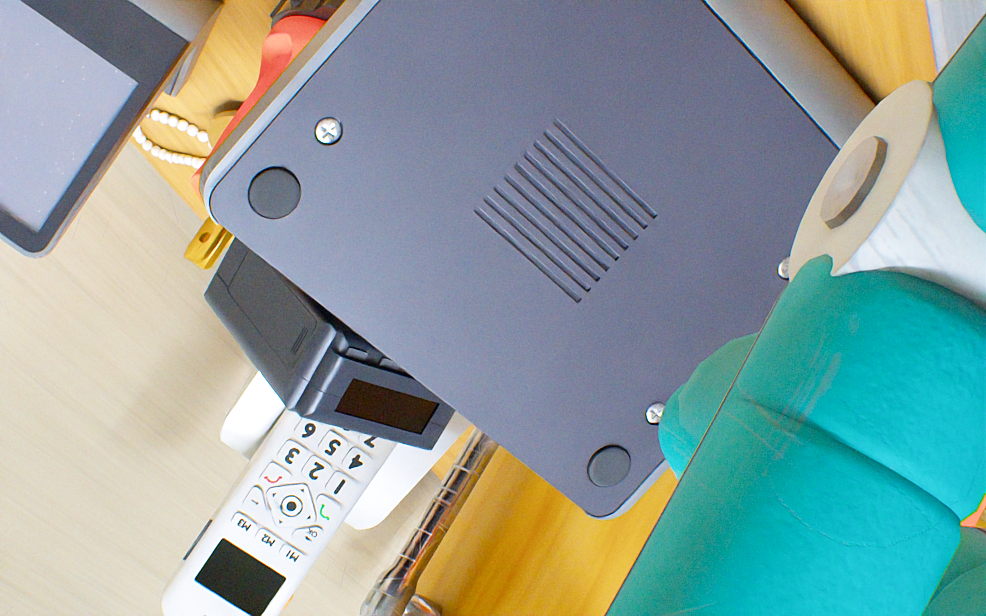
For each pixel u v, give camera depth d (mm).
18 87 461
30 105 463
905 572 64
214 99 573
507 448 309
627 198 296
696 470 69
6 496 727
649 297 306
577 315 302
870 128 74
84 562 789
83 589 794
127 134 466
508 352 301
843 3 298
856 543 63
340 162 276
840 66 310
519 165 288
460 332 296
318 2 417
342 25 267
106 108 466
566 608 446
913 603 65
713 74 292
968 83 64
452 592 481
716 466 68
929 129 65
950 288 66
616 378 310
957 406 64
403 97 275
